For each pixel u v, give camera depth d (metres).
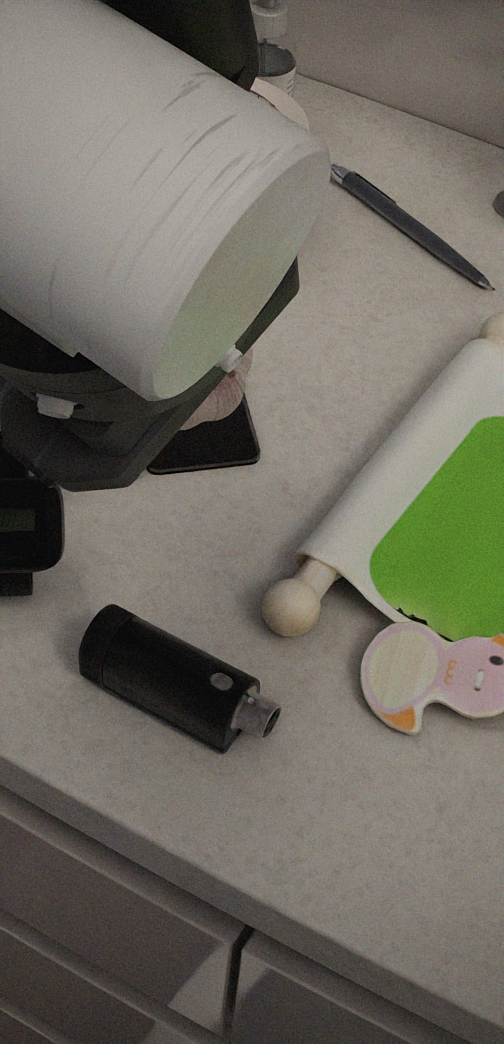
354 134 0.881
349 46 0.892
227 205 0.265
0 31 0.275
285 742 0.592
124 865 0.612
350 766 0.586
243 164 0.268
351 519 0.642
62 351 0.351
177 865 0.563
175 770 0.581
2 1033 0.885
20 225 0.276
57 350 0.351
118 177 0.268
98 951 0.680
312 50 0.909
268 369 0.737
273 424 0.711
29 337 0.350
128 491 0.678
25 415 0.479
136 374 0.284
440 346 0.755
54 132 0.270
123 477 0.481
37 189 0.272
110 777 0.577
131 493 0.677
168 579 0.645
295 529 0.668
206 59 0.334
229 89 0.283
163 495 0.677
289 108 0.779
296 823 0.567
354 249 0.805
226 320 0.306
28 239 0.277
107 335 0.280
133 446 0.474
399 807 0.574
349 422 0.715
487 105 0.869
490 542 0.650
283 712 0.602
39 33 0.276
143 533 0.661
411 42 0.866
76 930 0.676
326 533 0.638
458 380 0.702
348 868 0.555
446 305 0.777
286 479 0.688
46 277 0.280
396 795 0.578
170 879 0.576
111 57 0.276
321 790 0.578
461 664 0.605
